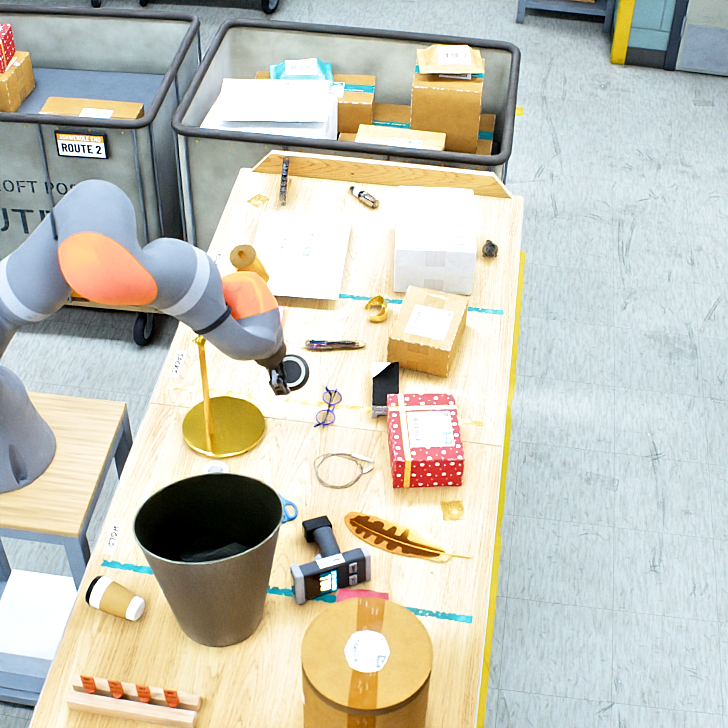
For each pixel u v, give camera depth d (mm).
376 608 2023
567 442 3800
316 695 1924
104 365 4001
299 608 2304
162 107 3589
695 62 5473
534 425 3850
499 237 3157
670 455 3769
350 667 1938
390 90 4002
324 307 2938
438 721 2133
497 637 3268
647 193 4795
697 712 3103
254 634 2258
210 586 2069
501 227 3189
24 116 3443
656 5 5315
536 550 3488
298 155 3288
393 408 2572
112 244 1990
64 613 2991
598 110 5243
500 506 3605
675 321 4233
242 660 2216
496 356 2827
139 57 4054
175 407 2682
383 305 2893
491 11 5899
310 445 2610
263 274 2515
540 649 3242
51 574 3379
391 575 2366
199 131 3393
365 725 1922
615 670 3196
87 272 1978
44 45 4054
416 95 3645
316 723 1993
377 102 4044
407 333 2745
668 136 5110
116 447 2621
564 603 3354
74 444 2561
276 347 2417
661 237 4586
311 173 3322
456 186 3283
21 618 2975
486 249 3076
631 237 4579
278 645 2242
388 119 3923
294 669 2205
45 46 4057
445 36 3826
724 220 4681
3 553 3129
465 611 2308
